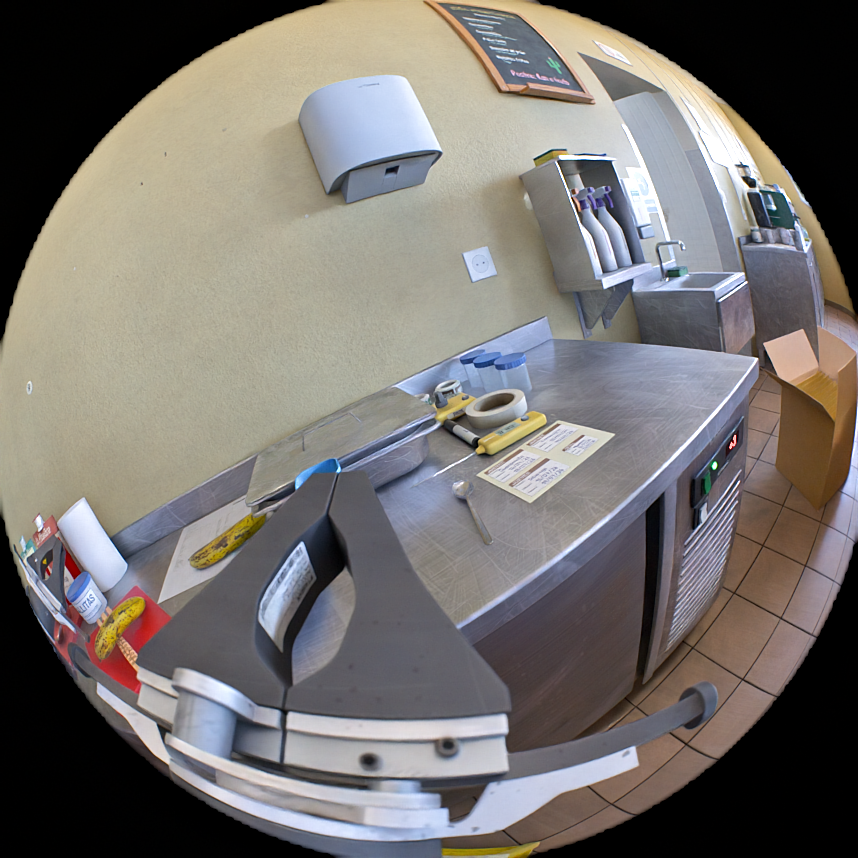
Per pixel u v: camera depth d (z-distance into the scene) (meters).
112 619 0.338
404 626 0.069
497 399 0.715
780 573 0.752
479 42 0.710
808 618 0.477
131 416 0.659
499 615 0.314
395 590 0.077
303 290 0.770
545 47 0.790
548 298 1.034
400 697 0.055
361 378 0.870
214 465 0.768
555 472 0.452
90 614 0.422
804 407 0.865
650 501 0.378
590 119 0.958
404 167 0.706
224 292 0.698
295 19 0.430
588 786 0.515
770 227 1.499
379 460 0.561
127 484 0.678
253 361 0.761
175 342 0.675
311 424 0.830
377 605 0.074
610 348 0.793
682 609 0.608
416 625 0.069
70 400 0.568
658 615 0.523
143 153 0.483
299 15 0.414
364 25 0.565
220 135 0.574
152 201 0.556
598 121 0.974
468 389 0.879
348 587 0.392
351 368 0.855
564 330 1.081
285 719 0.052
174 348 0.677
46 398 0.523
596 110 0.960
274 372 0.785
